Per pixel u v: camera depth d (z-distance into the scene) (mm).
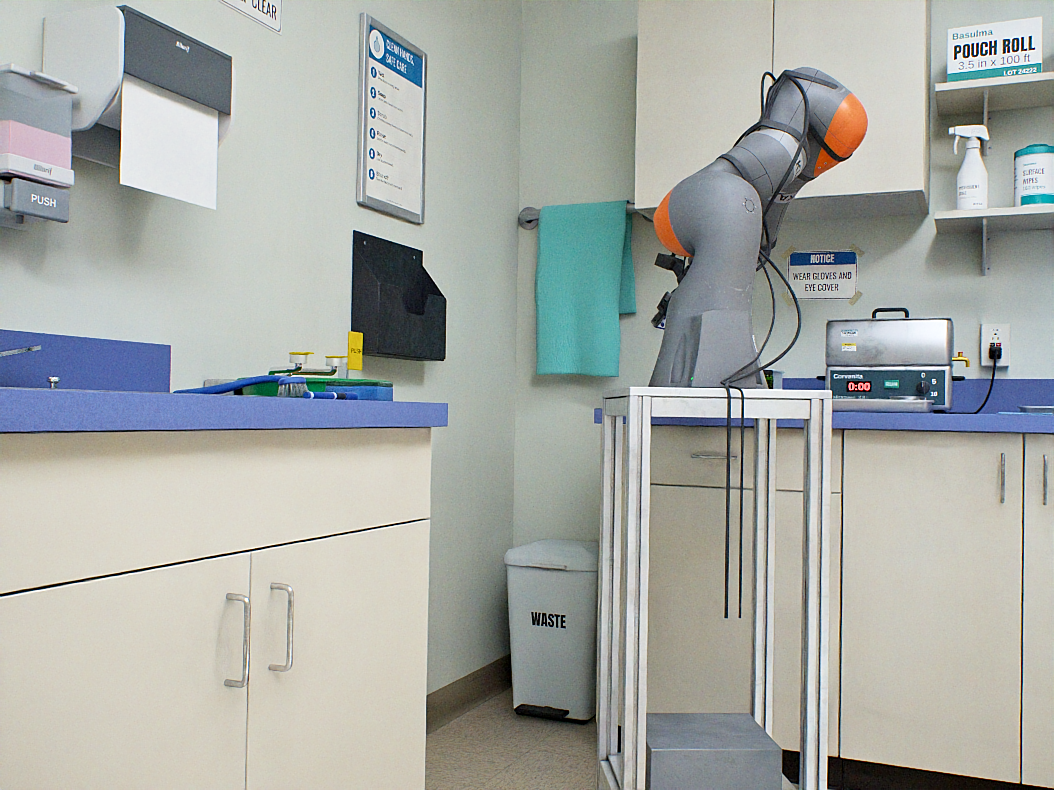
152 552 1102
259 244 2148
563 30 3308
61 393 956
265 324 2169
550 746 2719
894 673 2321
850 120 2196
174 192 1712
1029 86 2580
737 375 1950
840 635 2390
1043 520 2208
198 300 1982
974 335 2802
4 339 1563
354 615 1462
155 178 1673
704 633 2496
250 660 1253
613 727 2210
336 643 1421
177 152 1718
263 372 2164
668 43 2832
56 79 1536
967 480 2270
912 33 2579
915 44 2575
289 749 1326
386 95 2578
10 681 941
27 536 956
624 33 3225
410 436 1602
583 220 3174
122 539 1063
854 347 2561
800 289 2987
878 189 2603
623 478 2588
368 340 2440
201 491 1171
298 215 2271
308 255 2306
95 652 1032
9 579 939
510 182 3297
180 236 1935
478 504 3105
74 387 1685
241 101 2092
